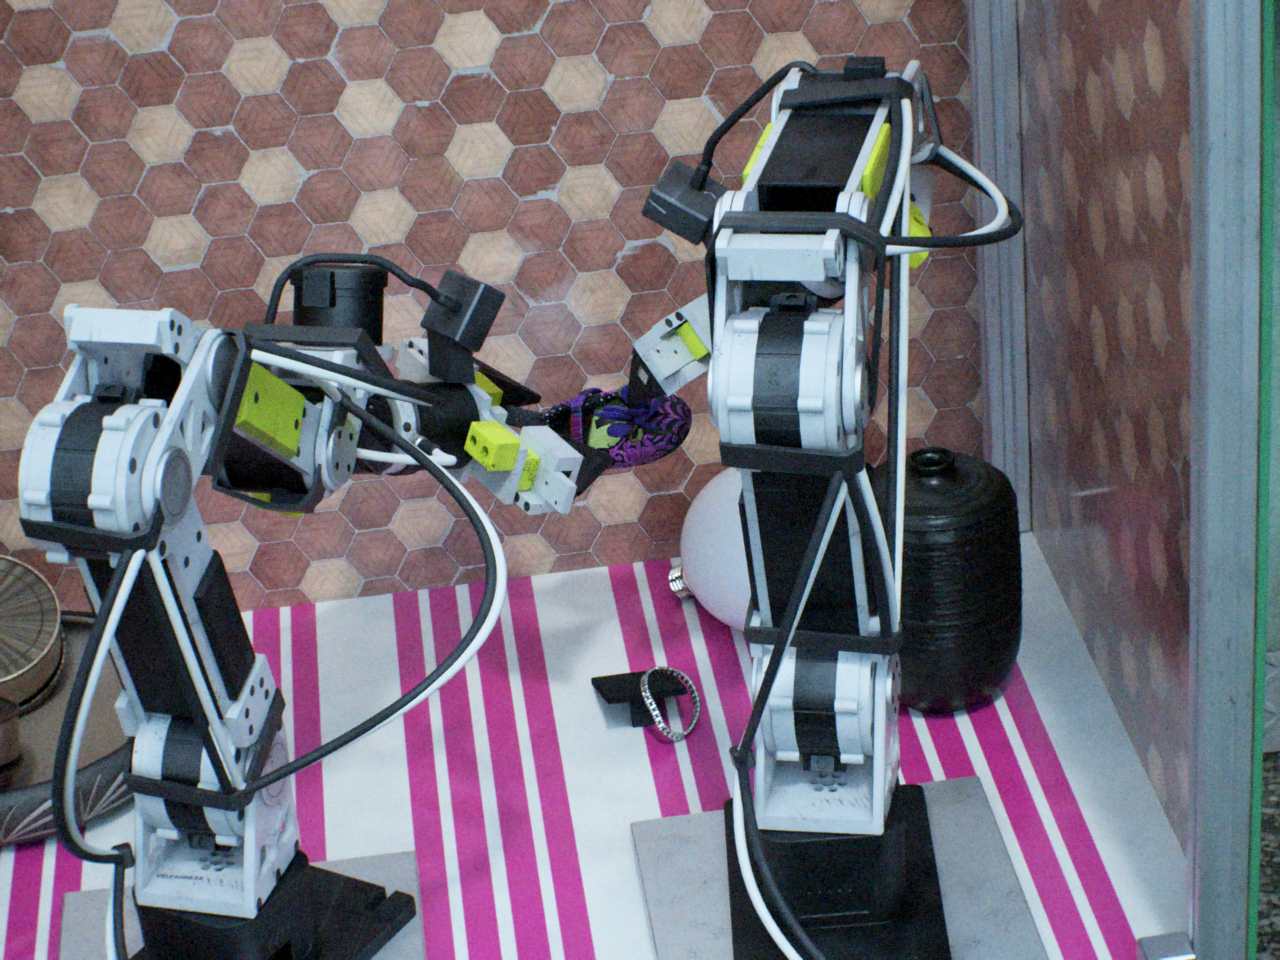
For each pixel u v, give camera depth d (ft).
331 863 6.348
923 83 6.099
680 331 6.245
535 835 6.467
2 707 6.573
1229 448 5.280
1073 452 6.844
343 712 6.964
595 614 7.270
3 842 6.509
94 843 6.560
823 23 6.891
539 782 6.647
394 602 7.395
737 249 5.253
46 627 6.934
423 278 7.063
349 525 7.335
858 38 6.918
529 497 6.429
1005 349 7.244
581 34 6.835
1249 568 5.372
